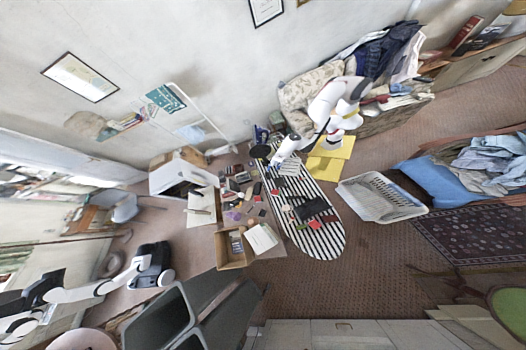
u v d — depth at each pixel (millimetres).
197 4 952
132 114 1534
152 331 813
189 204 1260
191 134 1869
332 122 876
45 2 847
